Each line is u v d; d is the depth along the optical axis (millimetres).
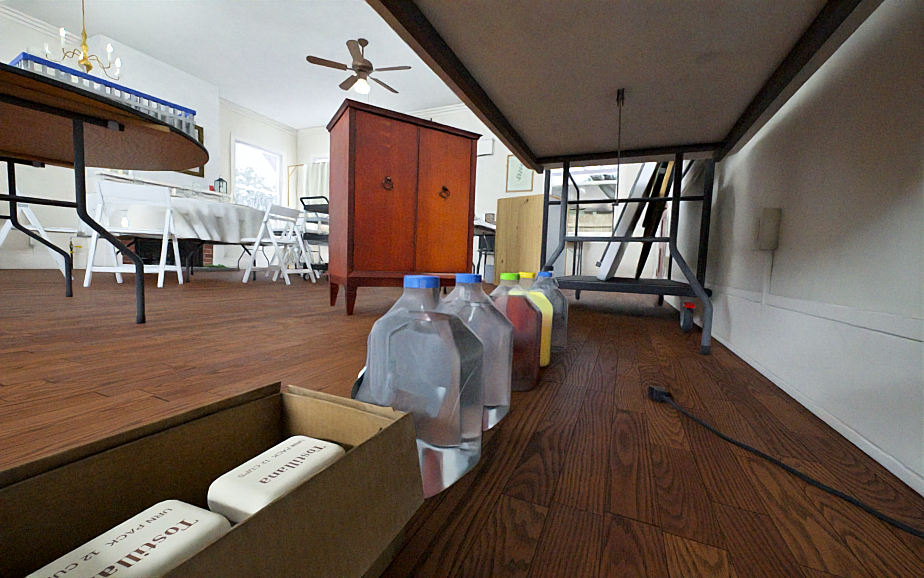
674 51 697
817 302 752
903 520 410
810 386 746
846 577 329
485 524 379
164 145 1594
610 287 1693
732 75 773
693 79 795
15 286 2465
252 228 3818
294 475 297
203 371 836
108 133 1459
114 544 219
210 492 283
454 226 2034
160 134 1385
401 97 6151
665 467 502
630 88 845
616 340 1386
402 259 1887
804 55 645
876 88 627
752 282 1166
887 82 600
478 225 3969
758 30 628
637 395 787
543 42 684
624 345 1300
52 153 1801
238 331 1288
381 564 314
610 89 854
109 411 611
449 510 398
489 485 446
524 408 691
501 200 2970
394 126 1806
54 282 2857
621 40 670
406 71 5303
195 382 763
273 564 200
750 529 386
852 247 662
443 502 411
